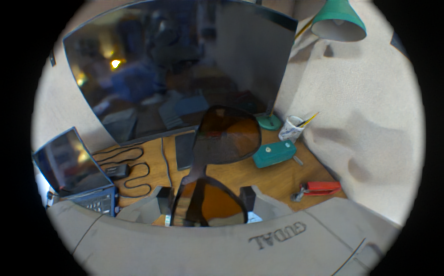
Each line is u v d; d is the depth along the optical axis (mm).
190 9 128
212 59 210
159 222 225
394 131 132
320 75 313
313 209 51
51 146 106
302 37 310
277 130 503
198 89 249
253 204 81
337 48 221
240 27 177
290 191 306
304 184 287
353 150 265
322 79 312
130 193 262
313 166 371
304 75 373
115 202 225
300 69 379
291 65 410
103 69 131
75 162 166
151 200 62
